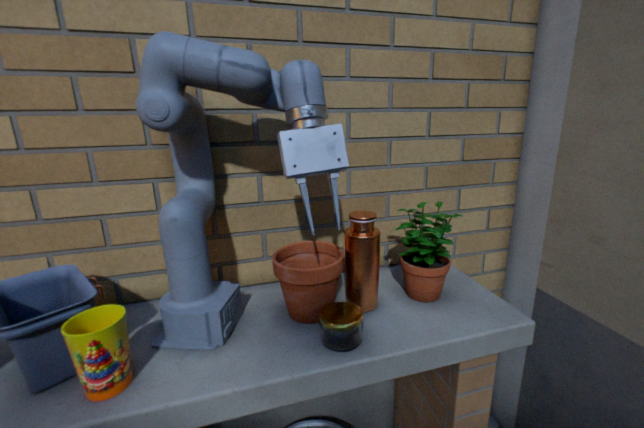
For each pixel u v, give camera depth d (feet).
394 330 2.135
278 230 2.714
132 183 2.326
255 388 1.713
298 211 2.714
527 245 3.215
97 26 2.047
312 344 2.014
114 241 2.379
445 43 2.714
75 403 1.616
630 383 2.414
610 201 2.442
